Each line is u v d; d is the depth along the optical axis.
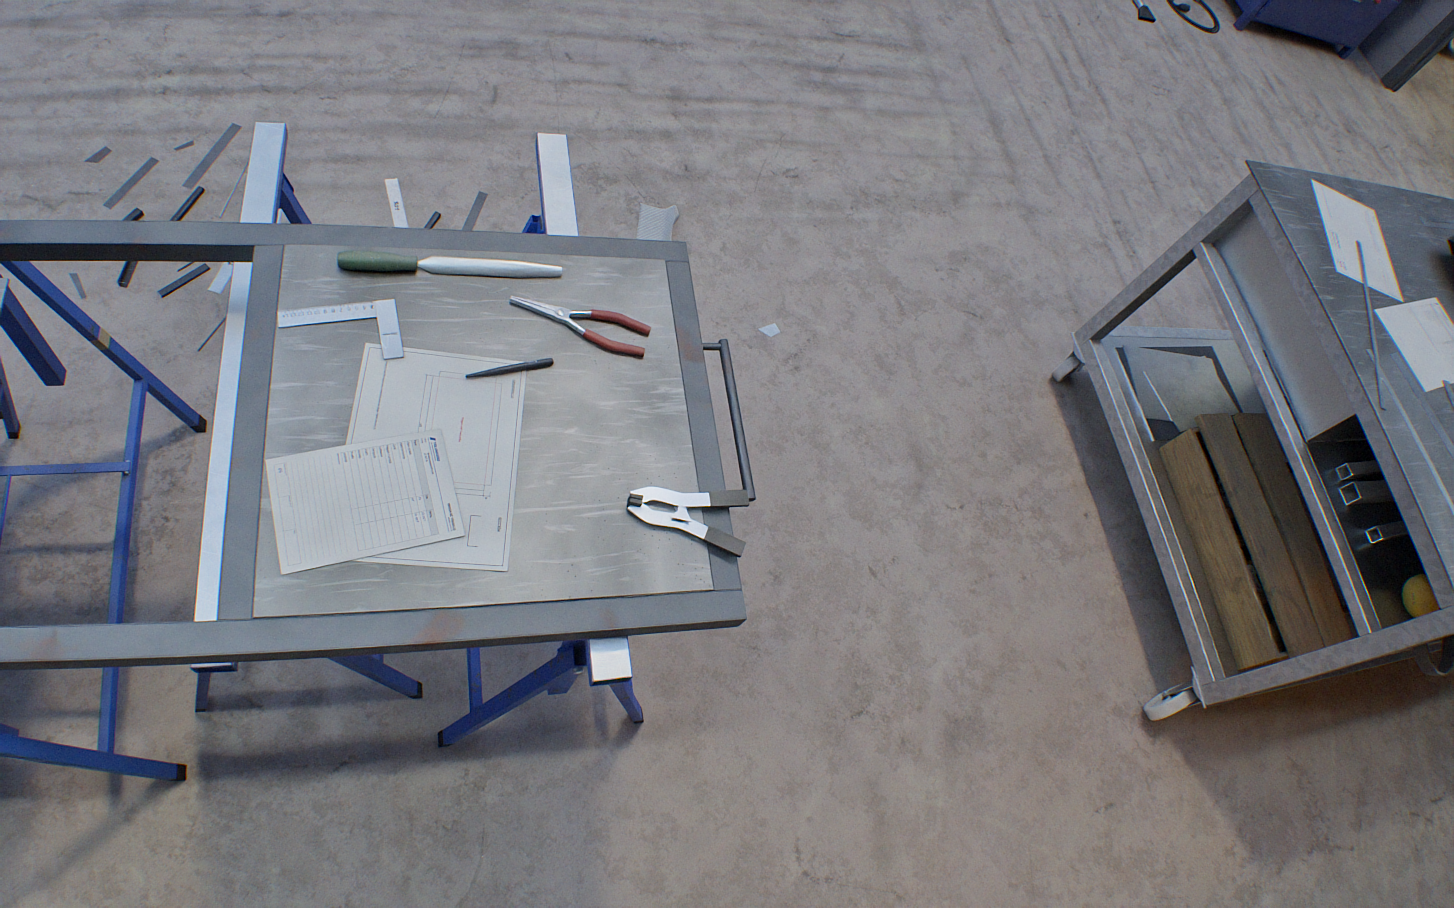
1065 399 2.642
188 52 2.391
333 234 1.180
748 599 2.080
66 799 1.526
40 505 1.750
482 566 1.022
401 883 1.626
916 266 2.732
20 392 1.842
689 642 1.995
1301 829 2.179
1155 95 3.600
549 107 2.638
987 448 2.476
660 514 1.100
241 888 1.546
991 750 2.064
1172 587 2.158
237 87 2.377
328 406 1.063
